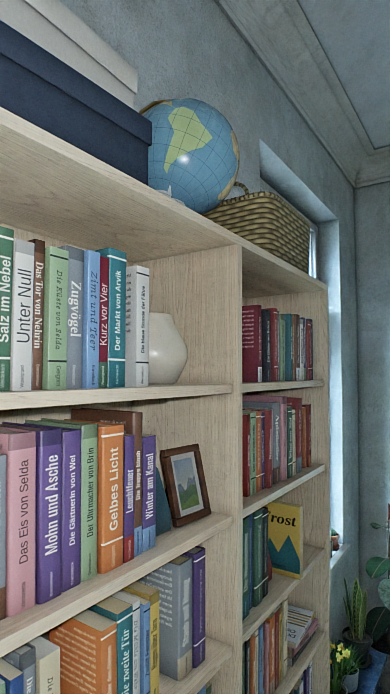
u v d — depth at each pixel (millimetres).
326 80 2065
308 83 2042
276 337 1119
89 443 591
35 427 578
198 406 906
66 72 559
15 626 465
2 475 485
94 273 597
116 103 632
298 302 1401
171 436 942
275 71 1829
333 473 2573
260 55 1708
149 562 639
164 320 823
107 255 631
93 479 595
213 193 915
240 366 865
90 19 966
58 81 549
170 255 957
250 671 962
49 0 558
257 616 944
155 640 683
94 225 760
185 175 866
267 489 1041
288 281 1225
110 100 623
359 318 2912
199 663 782
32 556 510
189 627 765
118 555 620
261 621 945
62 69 554
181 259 946
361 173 2907
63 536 548
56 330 543
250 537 981
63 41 584
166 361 793
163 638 759
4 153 505
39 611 497
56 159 522
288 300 1421
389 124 2448
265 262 1016
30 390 514
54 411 829
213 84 1418
